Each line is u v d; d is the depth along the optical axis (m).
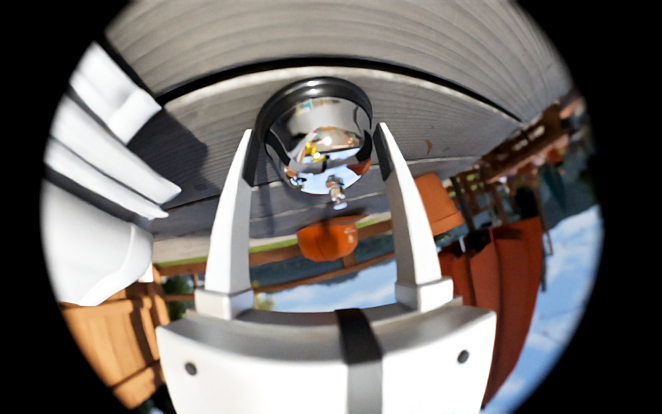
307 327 0.051
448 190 1.484
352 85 0.076
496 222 2.137
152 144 0.066
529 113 0.104
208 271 0.056
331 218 0.444
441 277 0.056
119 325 0.400
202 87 0.057
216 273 0.056
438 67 0.066
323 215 0.383
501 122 0.130
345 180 0.094
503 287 0.424
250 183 0.082
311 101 0.072
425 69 0.069
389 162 0.076
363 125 0.082
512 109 0.101
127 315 0.506
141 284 0.773
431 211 0.256
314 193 0.103
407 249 0.065
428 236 0.061
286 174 0.088
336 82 0.071
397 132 0.137
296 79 0.070
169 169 0.094
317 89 0.070
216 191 0.152
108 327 0.311
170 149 0.078
